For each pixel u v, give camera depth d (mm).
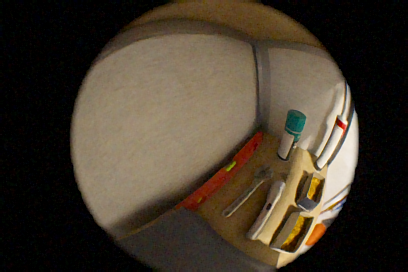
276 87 288
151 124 144
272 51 200
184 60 132
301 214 113
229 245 108
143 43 65
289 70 204
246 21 79
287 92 263
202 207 224
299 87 212
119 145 109
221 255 64
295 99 251
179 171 225
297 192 183
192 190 290
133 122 119
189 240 89
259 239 121
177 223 115
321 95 150
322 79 114
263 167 275
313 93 176
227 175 258
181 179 239
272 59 224
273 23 57
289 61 180
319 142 225
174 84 144
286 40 118
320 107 174
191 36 109
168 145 182
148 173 167
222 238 134
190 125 202
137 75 93
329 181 188
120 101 90
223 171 254
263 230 138
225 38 152
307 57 113
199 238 93
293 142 226
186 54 127
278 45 158
